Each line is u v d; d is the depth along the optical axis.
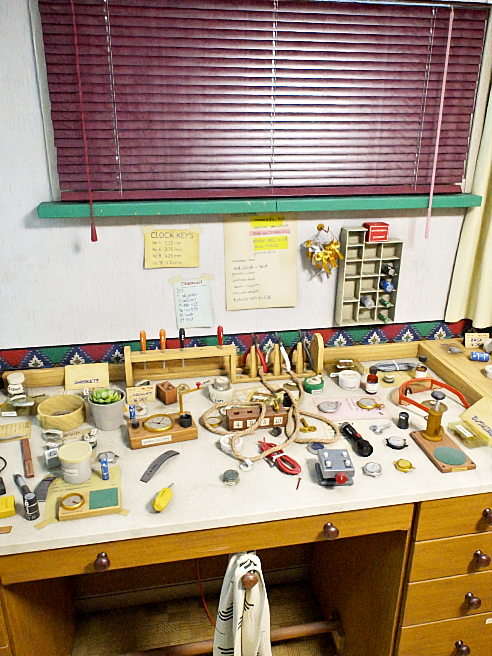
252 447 1.293
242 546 1.117
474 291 1.738
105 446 1.292
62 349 1.566
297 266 1.609
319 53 1.364
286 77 1.372
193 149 1.390
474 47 1.432
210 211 1.426
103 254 1.489
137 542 1.063
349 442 1.315
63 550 1.037
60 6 1.225
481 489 1.175
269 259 1.583
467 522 1.212
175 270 1.543
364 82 1.409
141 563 1.084
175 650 1.618
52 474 1.186
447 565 1.251
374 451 1.281
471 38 1.422
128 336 1.589
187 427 1.313
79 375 1.555
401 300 1.716
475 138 1.556
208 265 1.556
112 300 1.541
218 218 1.513
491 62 1.485
